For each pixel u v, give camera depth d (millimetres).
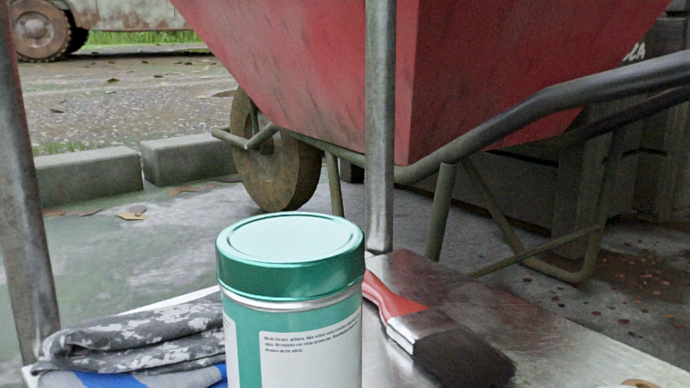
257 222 306
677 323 1011
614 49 975
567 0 807
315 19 842
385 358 451
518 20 775
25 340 452
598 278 1184
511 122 643
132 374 404
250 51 1080
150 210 1627
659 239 1384
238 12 1029
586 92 552
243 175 1636
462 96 819
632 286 1148
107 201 1716
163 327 436
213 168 1956
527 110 618
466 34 734
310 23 859
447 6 681
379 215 643
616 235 1411
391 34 590
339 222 304
